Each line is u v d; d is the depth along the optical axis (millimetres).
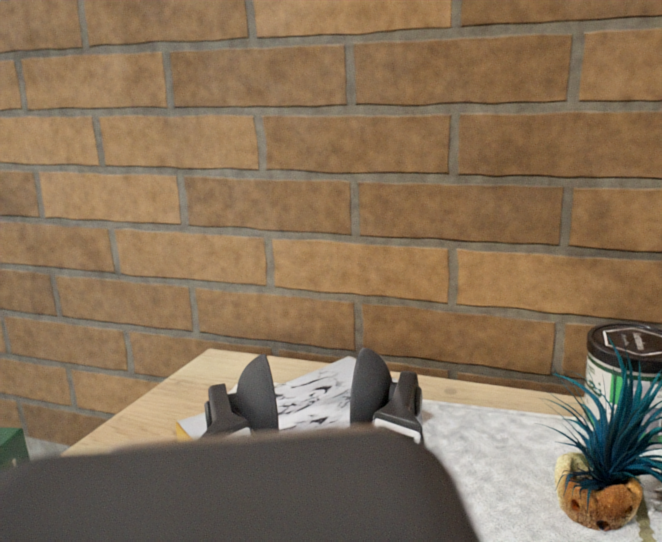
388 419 206
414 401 230
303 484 52
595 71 518
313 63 594
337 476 53
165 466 57
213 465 57
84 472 56
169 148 671
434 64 558
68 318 784
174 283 716
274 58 605
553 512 404
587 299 568
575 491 388
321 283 654
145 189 695
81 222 737
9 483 54
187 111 652
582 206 549
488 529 390
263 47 606
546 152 546
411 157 587
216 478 54
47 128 717
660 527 388
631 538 379
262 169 641
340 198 621
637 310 557
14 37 699
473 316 608
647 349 473
